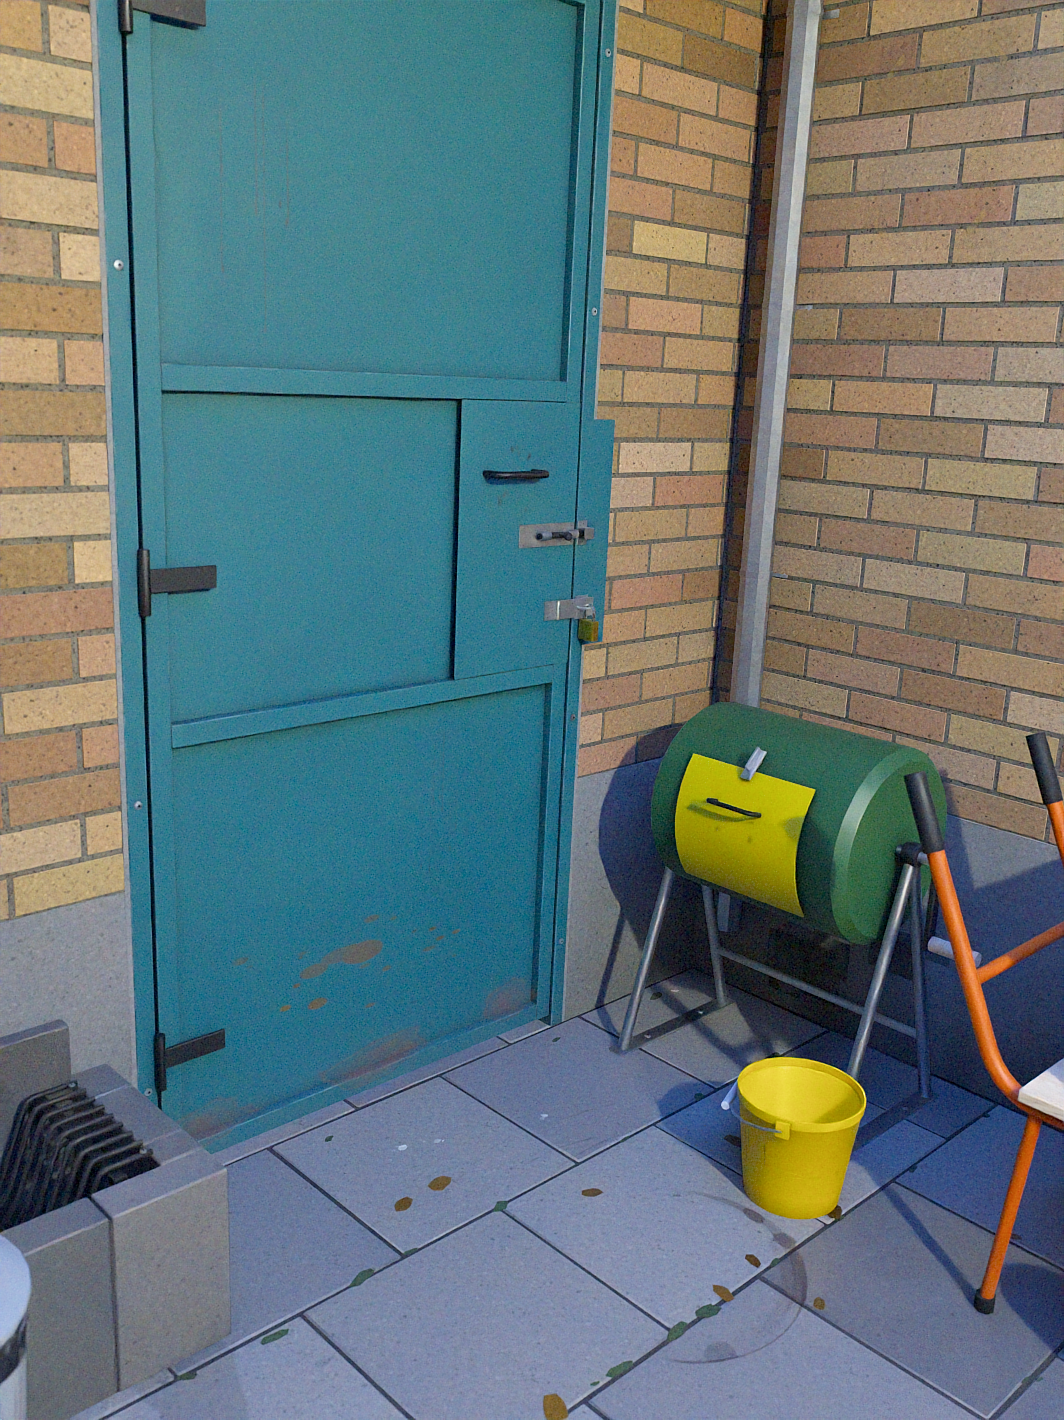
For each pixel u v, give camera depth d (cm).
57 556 185.7
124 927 206.0
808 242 265.0
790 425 274.5
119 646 195.0
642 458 266.3
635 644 277.2
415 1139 240.6
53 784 192.7
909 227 248.9
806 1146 216.6
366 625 228.9
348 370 215.0
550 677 261.0
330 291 209.5
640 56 242.7
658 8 242.9
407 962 253.3
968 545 249.3
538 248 237.6
